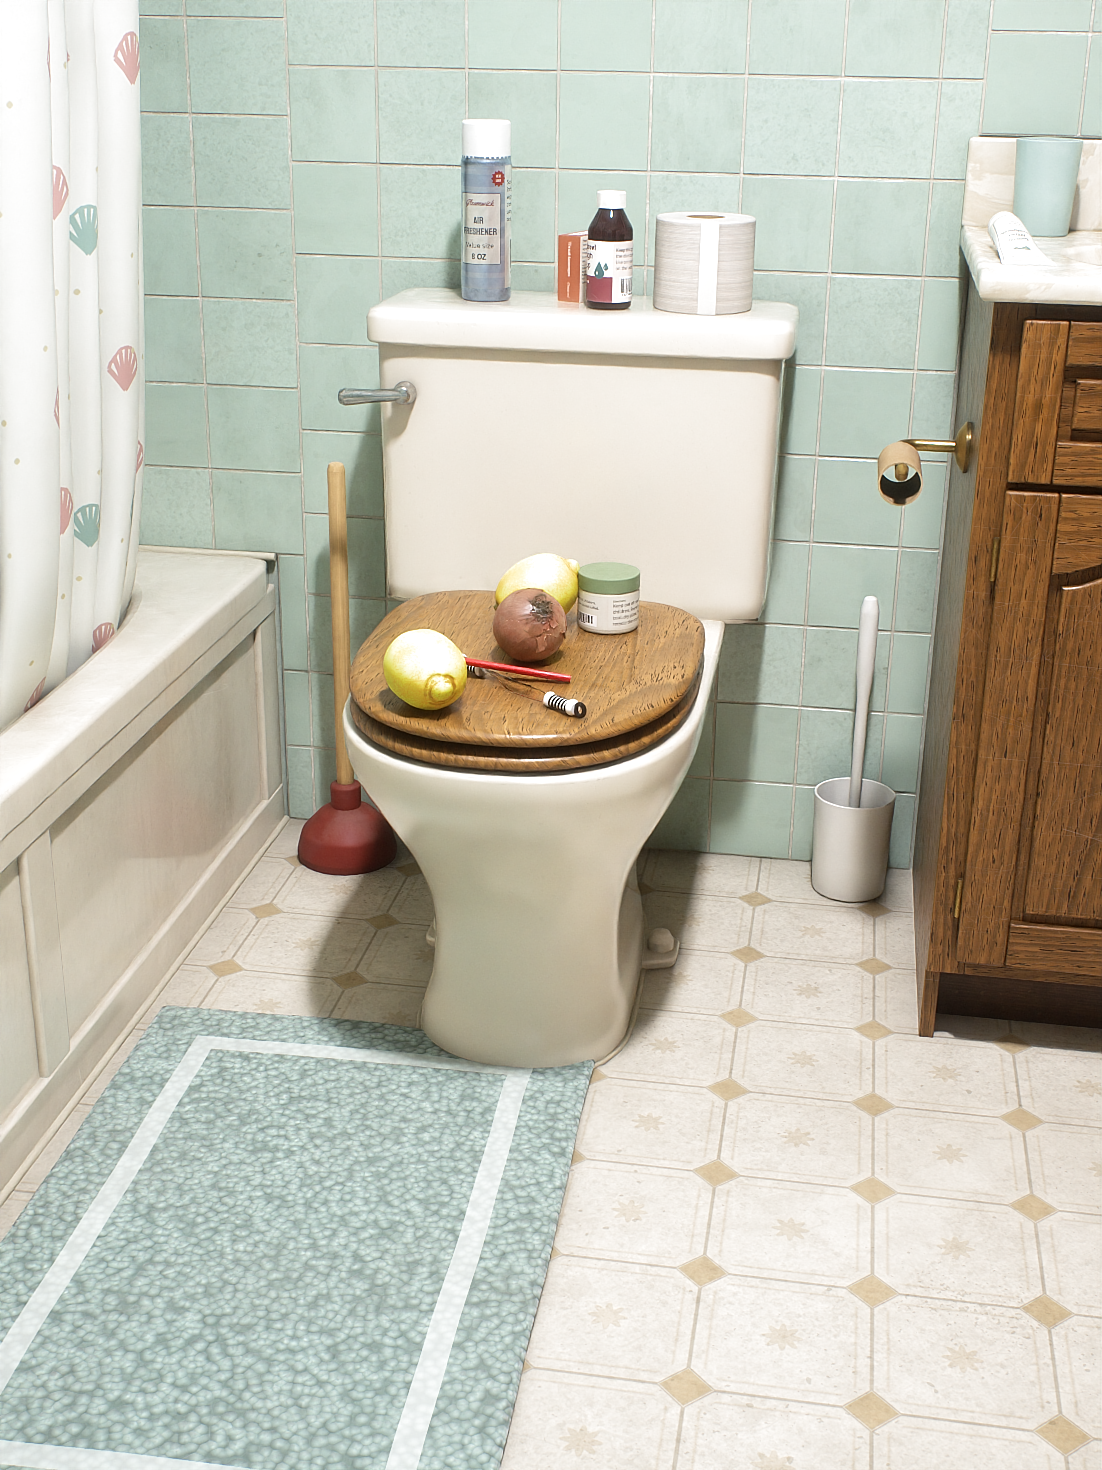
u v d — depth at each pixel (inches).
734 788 95.61
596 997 77.33
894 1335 61.61
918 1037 79.86
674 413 80.56
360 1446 55.80
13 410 66.99
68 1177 68.49
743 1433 57.21
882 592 90.52
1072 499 68.94
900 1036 79.92
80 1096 74.24
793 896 92.64
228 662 90.33
